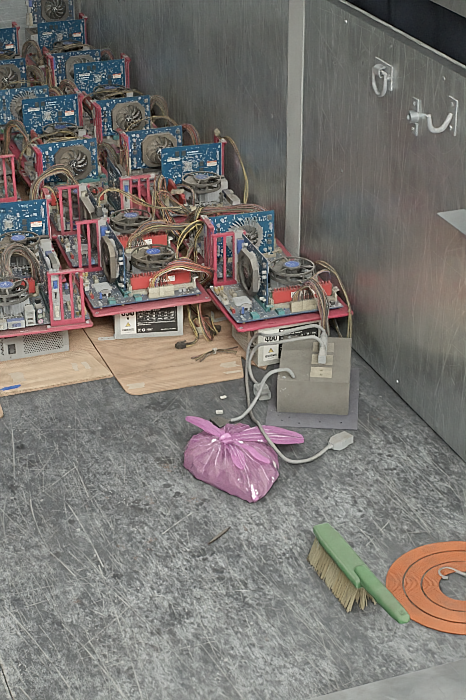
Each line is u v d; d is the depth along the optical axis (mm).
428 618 2156
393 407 2733
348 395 2685
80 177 3478
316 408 2704
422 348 2637
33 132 3727
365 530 2368
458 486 2486
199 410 2724
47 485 2492
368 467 2542
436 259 2526
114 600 2203
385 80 2577
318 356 2737
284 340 2744
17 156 3705
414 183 2558
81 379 2819
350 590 2178
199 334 2995
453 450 2593
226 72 3387
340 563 2190
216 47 3425
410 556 2297
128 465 2549
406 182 2587
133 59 4102
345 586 2192
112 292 2950
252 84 3239
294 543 2336
